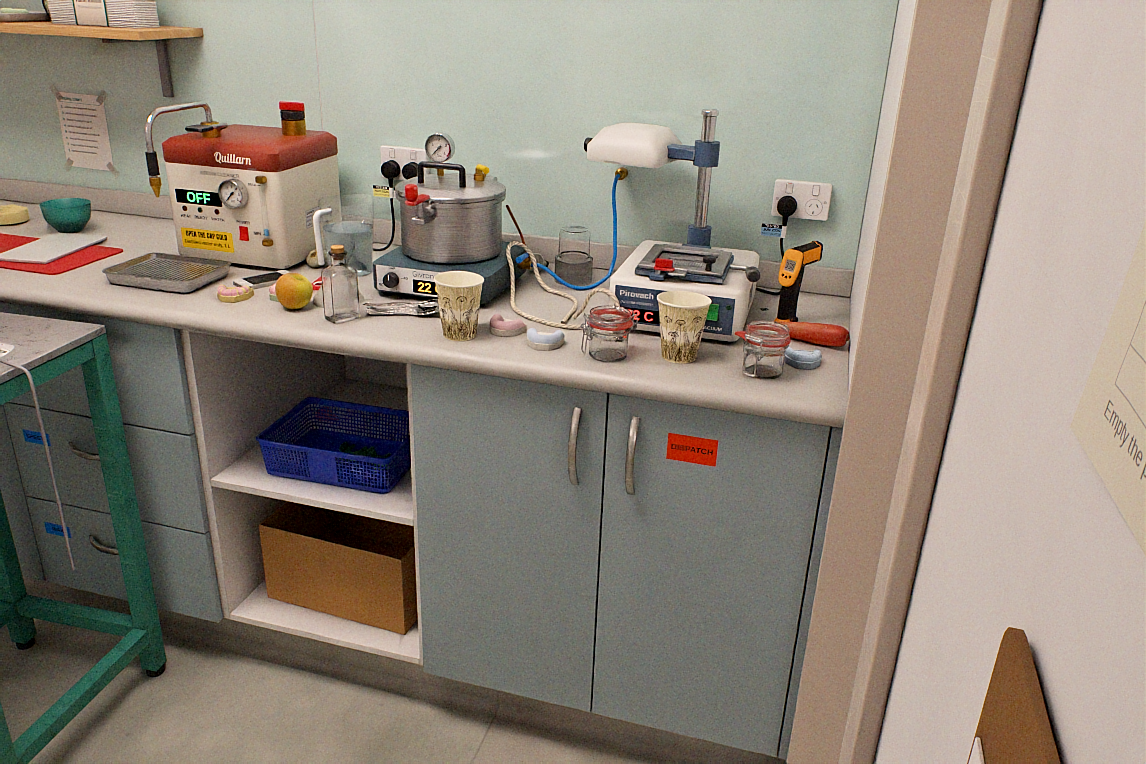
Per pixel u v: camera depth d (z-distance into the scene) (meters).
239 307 1.748
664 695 1.743
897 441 1.355
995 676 0.277
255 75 2.146
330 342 1.628
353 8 2.016
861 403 1.348
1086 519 0.234
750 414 1.473
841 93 1.799
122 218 2.346
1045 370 0.295
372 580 1.957
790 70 1.809
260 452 2.010
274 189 1.878
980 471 0.372
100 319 1.789
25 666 2.071
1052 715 0.238
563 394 1.557
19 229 2.214
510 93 1.988
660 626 1.684
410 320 1.713
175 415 1.829
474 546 1.738
